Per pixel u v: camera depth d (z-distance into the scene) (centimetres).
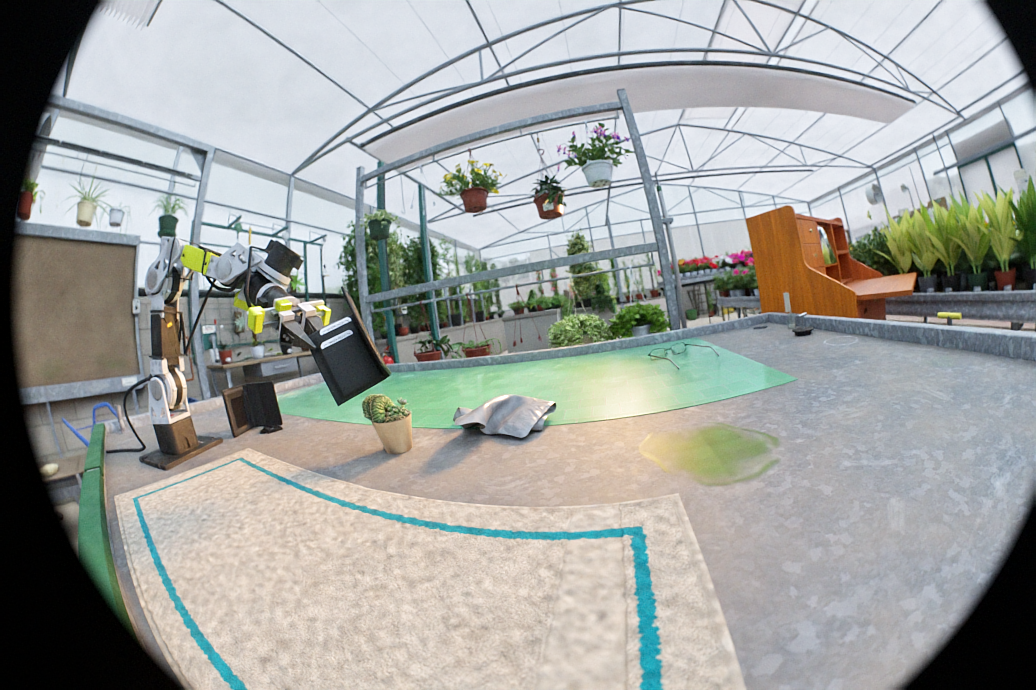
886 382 22.7
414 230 570.3
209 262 30.2
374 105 247.6
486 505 24.1
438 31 193.0
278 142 217.6
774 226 94.3
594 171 122.7
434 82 255.9
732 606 8.5
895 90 170.0
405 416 39.9
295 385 93.3
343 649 6.2
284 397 75.6
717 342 80.2
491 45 228.0
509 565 15.9
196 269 28.5
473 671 6.8
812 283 81.8
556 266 129.4
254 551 11.6
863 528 8.1
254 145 198.1
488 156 444.9
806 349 49.6
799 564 9.0
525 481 28.8
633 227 840.6
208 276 30.9
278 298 35.1
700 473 23.5
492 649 8.5
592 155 121.5
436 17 176.9
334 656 5.5
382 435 36.8
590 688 5.6
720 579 10.9
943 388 12.9
